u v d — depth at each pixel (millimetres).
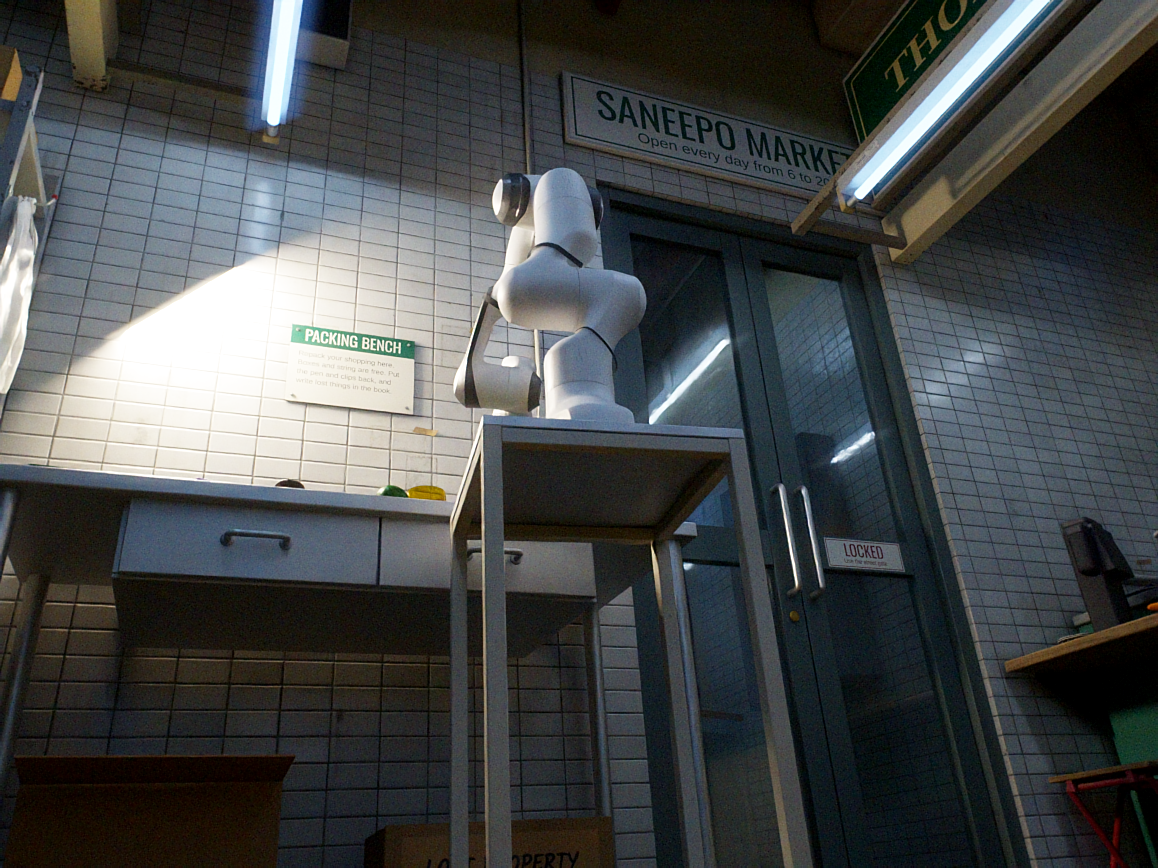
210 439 2053
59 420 1954
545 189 1686
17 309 1650
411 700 1954
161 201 2281
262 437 2099
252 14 2667
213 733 1791
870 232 3102
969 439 2949
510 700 2031
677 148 3043
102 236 2181
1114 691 2595
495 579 1135
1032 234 3614
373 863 1551
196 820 1373
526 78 2942
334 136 2572
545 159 2831
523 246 1878
